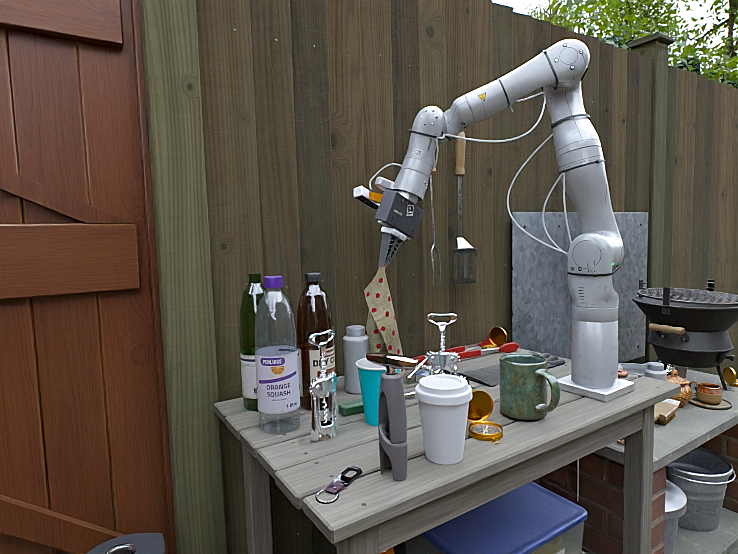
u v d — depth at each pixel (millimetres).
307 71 1126
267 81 1075
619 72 1843
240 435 860
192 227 978
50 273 897
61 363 934
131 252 971
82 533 952
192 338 991
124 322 991
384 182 1077
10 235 861
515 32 1515
